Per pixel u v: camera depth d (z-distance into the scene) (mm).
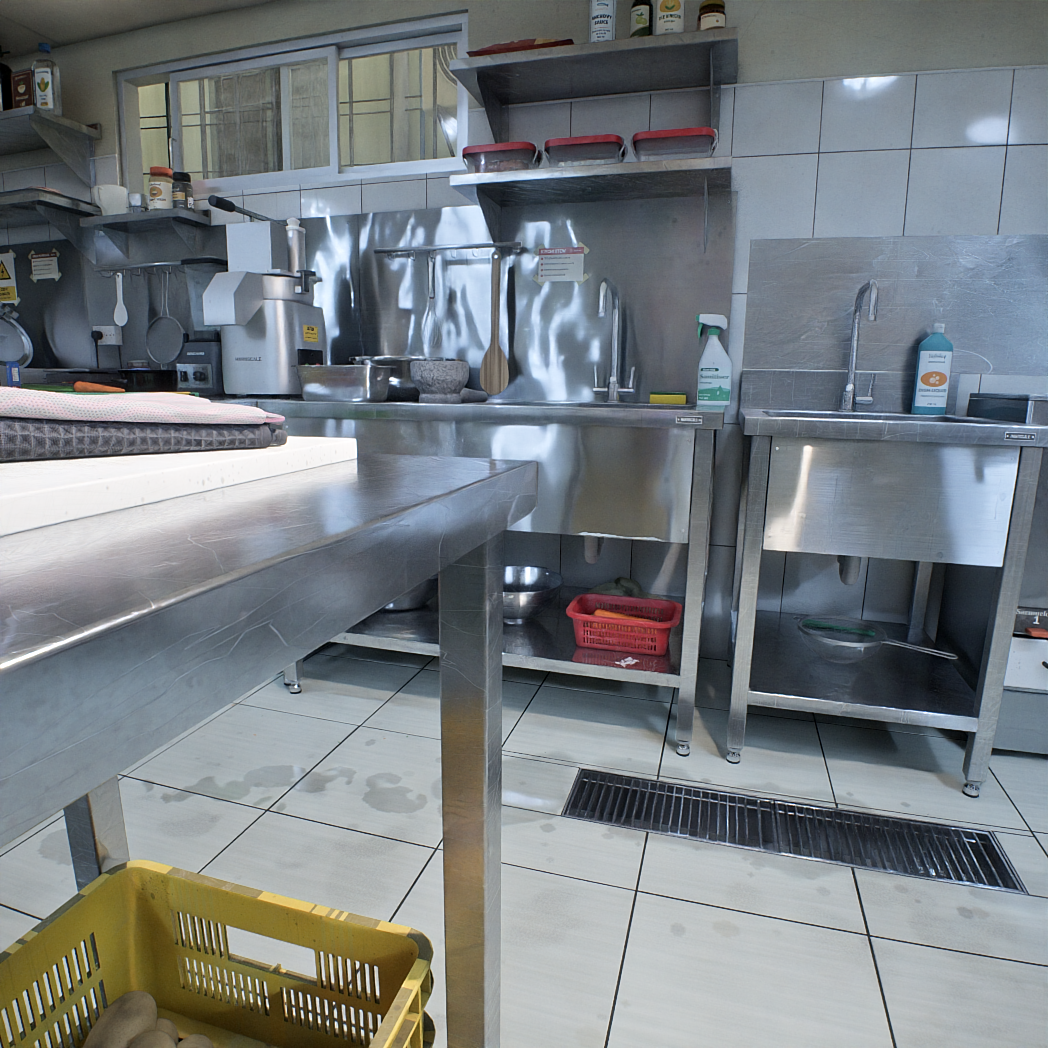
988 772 1616
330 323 2464
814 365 2049
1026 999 987
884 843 1462
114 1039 572
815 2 1864
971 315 1905
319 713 1886
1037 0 1715
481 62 1887
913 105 1846
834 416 1936
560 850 1339
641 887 1239
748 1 1911
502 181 1936
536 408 1604
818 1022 960
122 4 2296
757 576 1554
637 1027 955
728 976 1043
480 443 1683
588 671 1716
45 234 2769
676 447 1552
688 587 1604
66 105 2625
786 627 2047
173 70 2487
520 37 2105
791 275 2019
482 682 510
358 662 2241
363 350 2447
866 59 1857
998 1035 929
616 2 1842
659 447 1563
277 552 230
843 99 1891
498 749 550
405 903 1190
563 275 2197
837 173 1933
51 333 2843
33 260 2797
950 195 1863
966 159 1835
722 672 2203
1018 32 1742
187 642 186
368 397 1814
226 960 681
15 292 2857
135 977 707
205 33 2400
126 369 2611
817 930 1134
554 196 2079
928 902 1195
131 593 182
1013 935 1113
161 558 219
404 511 313
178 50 2443
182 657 184
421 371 1768
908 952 1084
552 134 2134
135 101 2624
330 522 281
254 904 653
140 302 2682
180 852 1303
